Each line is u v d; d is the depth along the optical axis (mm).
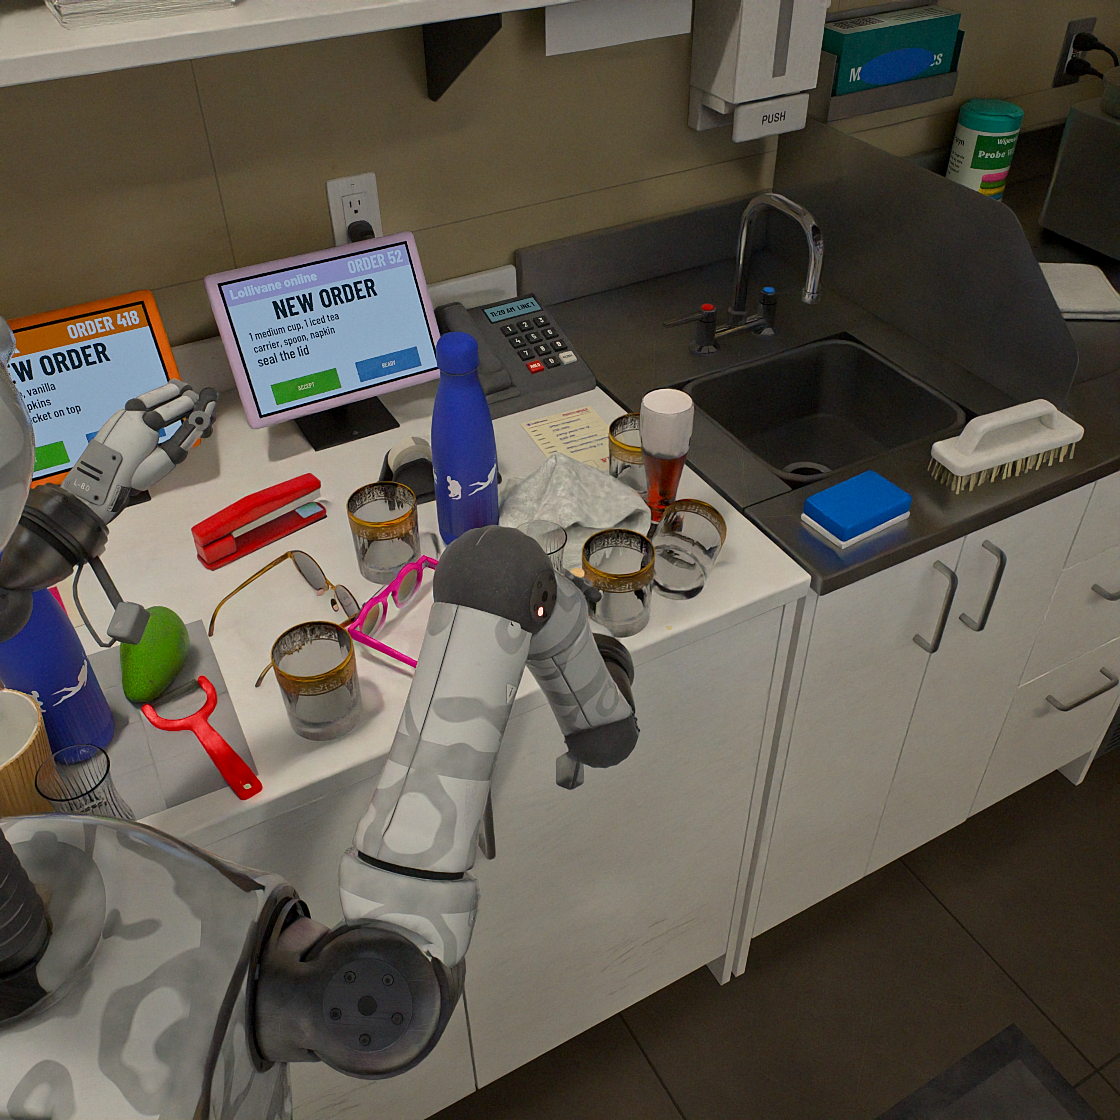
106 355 1236
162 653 1044
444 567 612
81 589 1194
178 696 1068
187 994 517
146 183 1327
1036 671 1678
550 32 1420
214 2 1078
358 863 574
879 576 1290
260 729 1034
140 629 742
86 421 1236
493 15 1200
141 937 530
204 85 1296
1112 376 1519
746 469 1355
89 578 1209
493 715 597
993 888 1911
